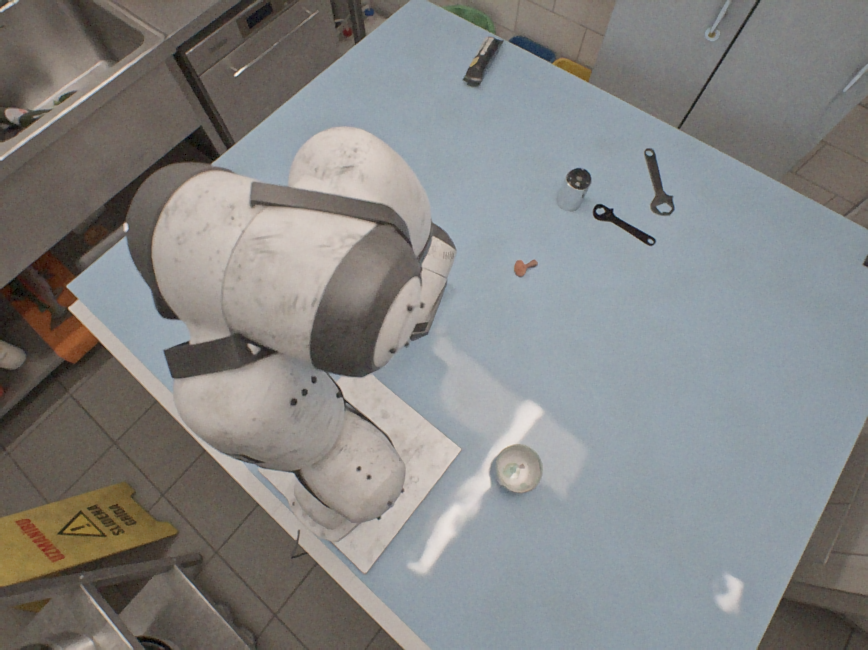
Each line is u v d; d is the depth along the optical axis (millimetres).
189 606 1406
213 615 1395
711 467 898
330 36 1835
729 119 1206
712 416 934
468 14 1967
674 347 992
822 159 1540
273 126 1267
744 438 916
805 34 970
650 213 1121
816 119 1075
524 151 1205
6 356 1652
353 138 359
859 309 1010
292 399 348
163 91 1441
